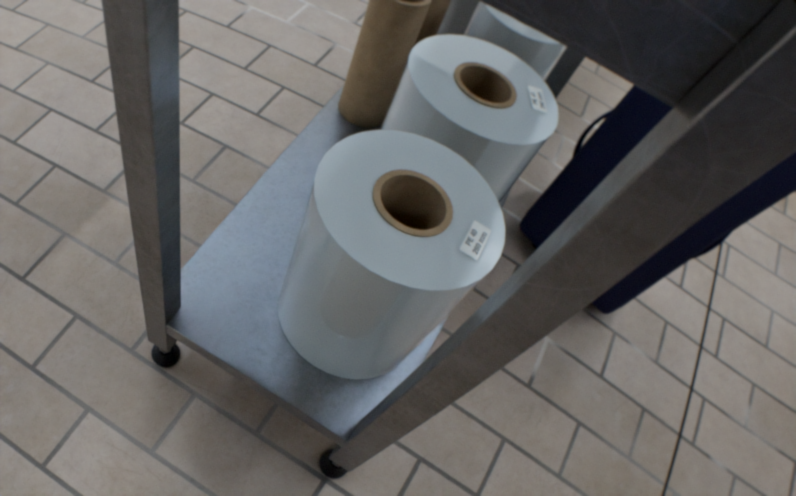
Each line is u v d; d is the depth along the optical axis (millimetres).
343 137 912
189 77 1189
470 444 899
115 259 1010
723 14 174
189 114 1145
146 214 546
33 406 910
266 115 1149
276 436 900
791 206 1140
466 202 552
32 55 1217
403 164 567
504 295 354
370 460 888
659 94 211
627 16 196
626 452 896
